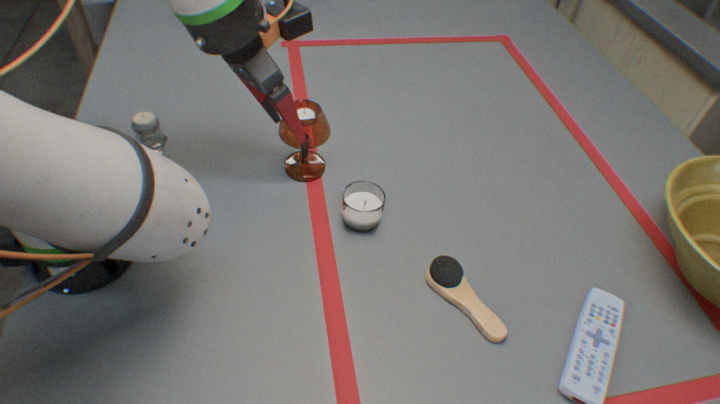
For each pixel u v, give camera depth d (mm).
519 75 1176
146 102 1014
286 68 1135
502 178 913
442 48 1245
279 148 935
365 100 1063
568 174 932
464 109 1062
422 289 730
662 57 1355
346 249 775
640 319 714
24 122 330
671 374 655
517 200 875
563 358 664
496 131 1014
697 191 797
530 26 1366
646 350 679
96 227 412
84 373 611
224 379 617
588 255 795
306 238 786
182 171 538
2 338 635
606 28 1564
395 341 669
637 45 1442
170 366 625
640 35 1426
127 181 424
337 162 917
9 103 324
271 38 673
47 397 587
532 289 742
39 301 677
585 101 1114
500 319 702
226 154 915
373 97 1073
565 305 725
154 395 598
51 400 585
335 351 653
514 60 1225
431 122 1022
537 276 759
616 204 883
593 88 1156
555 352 670
